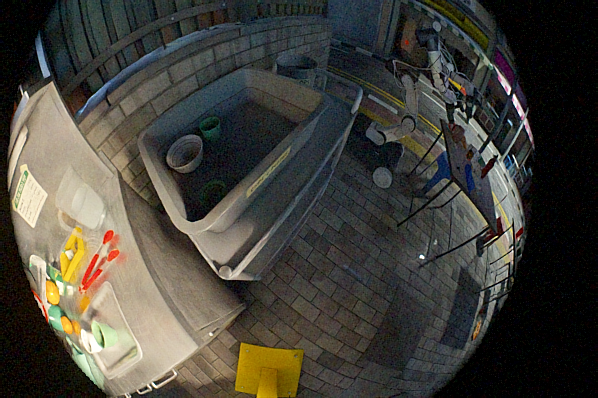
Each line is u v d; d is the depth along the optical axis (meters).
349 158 1.539
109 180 0.380
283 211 0.361
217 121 0.477
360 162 1.511
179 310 0.230
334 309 0.807
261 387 0.361
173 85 0.519
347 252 1.035
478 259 0.552
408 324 0.581
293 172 0.422
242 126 0.525
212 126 0.495
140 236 0.320
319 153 0.457
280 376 0.526
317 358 0.603
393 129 1.148
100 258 0.229
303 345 0.676
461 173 0.496
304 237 1.129
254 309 0.841
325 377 0.490
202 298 0.392
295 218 0.706
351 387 0.375
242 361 0.599
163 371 0.109
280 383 0.487
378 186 1.339
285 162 0.406
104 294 0.170
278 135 0.495
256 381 0.498
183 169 0.372
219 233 0.333
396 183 1.344
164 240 0.493
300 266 1.007
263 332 0.745
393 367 0.372
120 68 0.360
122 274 0.224
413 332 0.514
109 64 0.307
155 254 0.350
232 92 0.536
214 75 0.646
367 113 2.009
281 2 0.737
